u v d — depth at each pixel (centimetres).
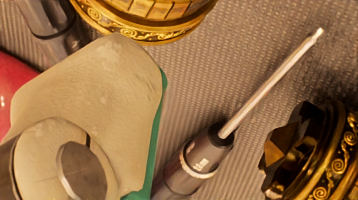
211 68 31.9
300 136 28.3
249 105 31.0
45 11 30.5
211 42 30.5
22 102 11.9
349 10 26.1
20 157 9.2
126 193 10.4
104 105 10.8
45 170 9.1
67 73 11.4
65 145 9.5
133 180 10.4
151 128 11.3
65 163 9.4
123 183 10.3
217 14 29.0
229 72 31.6
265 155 29.8
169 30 23.6
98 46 11.4
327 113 28.9
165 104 35.5
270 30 28.6
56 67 11.8
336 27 27.0
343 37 27.3
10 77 36.8
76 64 11.5
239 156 36.6
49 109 10.7
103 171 9.9
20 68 37.0
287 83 30.7
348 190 28.0
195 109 34.9
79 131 9.9
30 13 30.7
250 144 35.3
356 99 29.7
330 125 28.2
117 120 10.8
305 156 28.4
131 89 11.2
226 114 34.2
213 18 29.3
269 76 29.3
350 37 27.1
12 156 9.3
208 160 34.6
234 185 39.0
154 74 11.8
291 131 29.2
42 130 9.4
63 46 31.9
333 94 30.1
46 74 11.9
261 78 31.1
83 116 10.6
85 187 9.5
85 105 10.7
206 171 35.8
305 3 26.7
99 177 9.7
